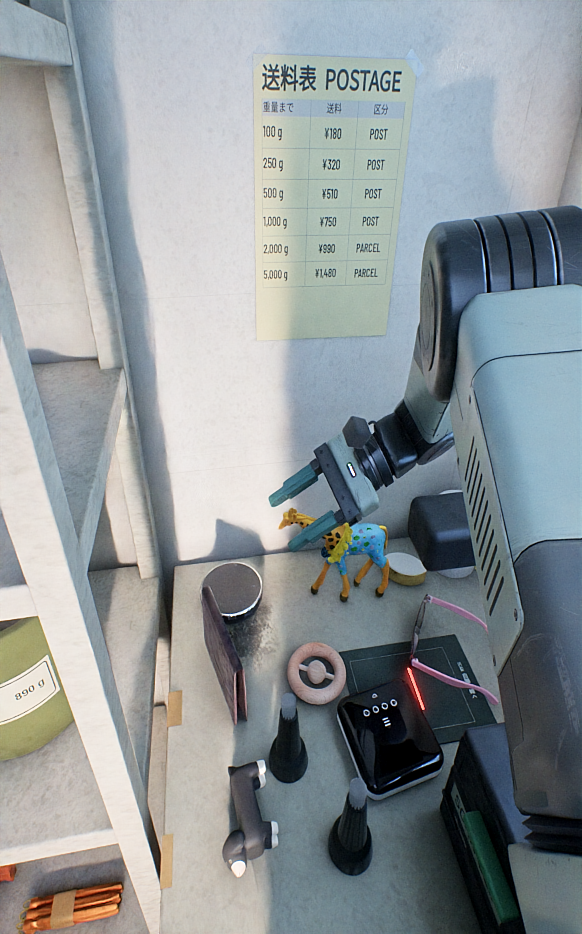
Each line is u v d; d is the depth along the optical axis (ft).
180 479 2.767
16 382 1.011
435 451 2.047
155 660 2.540
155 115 1.934
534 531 0.662
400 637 2.620
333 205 2.198
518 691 0.666
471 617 2.591
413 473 3.020
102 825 1.920
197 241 2.182
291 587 2.875
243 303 2.348
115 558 2.962
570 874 0.502
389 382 2.685
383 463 2.052
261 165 2.076
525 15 1.974
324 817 1.977
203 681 2.421
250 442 2.725
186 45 1.845
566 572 0.623
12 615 1.307
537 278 0.915
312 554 3.077
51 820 1.932
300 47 1.905
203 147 2.013
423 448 2.039
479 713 2.296
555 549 0.641
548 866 0.537
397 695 2.256
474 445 0.844
